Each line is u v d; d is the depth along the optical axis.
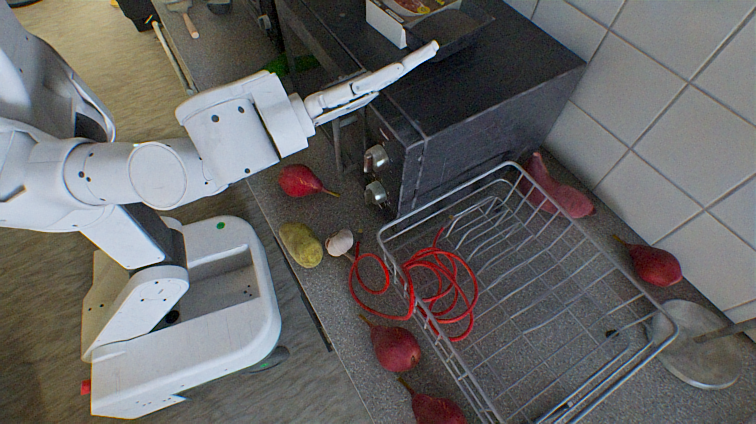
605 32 0.637
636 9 0.582
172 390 1.166
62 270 1.649
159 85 2.274
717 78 0.532
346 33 0.645
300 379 1.436
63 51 2.424
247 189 1.889
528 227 0.733
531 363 0.625
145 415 1.297
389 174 0.615
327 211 0.772
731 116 0.537
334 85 0.423
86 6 2.688
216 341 1.143
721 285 0.655
